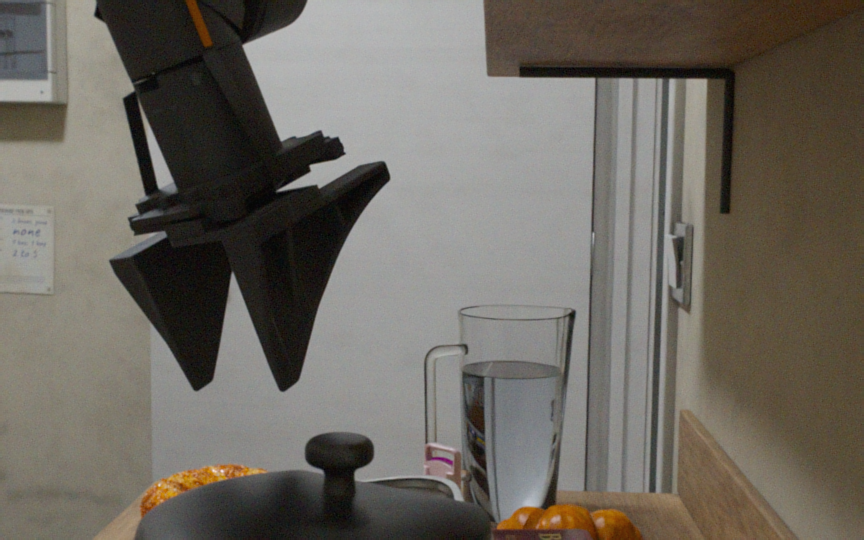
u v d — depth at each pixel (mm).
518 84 2153
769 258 808
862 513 599
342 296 2252
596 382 2231
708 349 1026
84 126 2479
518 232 2180
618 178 2176
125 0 481
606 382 2230
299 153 519
